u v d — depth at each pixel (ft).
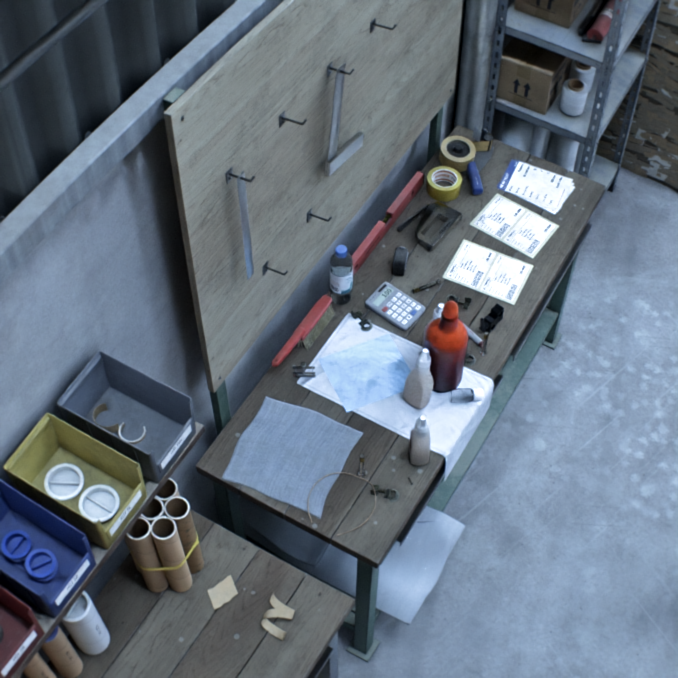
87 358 7.114
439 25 9.500
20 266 5.965
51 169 5.968
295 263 8.907
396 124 9.627
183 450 7.087
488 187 10.921
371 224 11.166
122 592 8.257
